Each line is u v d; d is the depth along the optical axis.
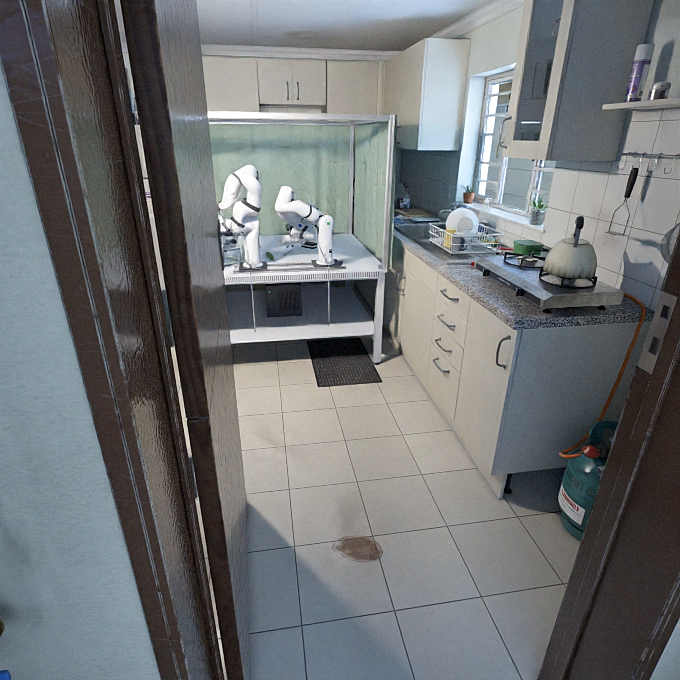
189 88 0.911
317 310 3.670
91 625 0.660
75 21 0.428
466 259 2.512
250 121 3.593
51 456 0.537
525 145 2.017
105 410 0.520
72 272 0.452
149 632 0.681
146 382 0.594
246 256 2.872
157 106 0.611
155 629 0.680
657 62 1.705
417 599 1.626
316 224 2.948
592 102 1.817
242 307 3.722
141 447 0.554
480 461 2.245
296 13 3.030
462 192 3.511
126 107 0.538
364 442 2.462
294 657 1.441
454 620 1.556
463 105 3.312
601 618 1.085
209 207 1.195
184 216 0.688
